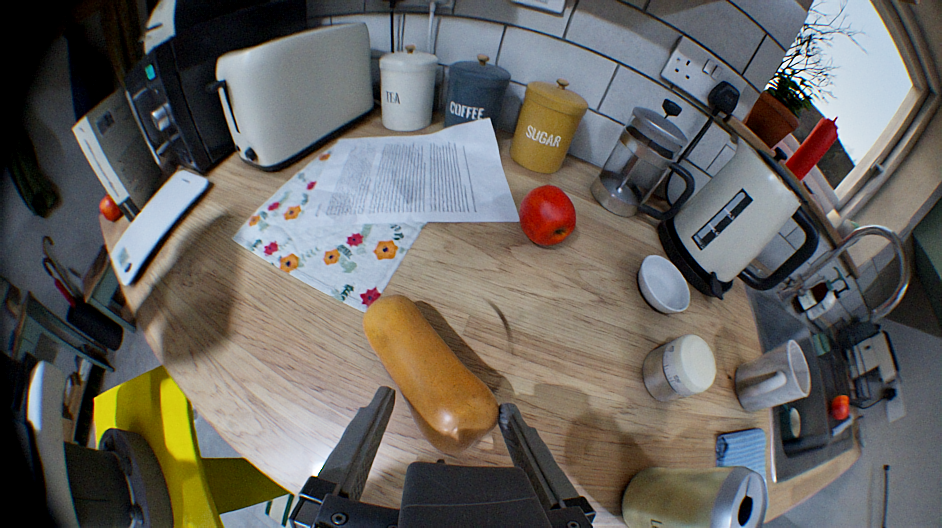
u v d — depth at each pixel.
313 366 0.168
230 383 0.129
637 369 0.242
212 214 0.202
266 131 0.216
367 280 0.225
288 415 0.139
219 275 0.172
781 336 0.484
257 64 0.146
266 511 0.434
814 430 0.276
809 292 0.420
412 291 0.233
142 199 0.137
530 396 0.205
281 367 0.157
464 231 0.290
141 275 0.112
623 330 0.266
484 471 0.052
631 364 0.244
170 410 0.103
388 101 0.340
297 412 0.143
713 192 0.293
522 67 0.359
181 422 0.106
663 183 0.458
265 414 0.131
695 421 0.218
